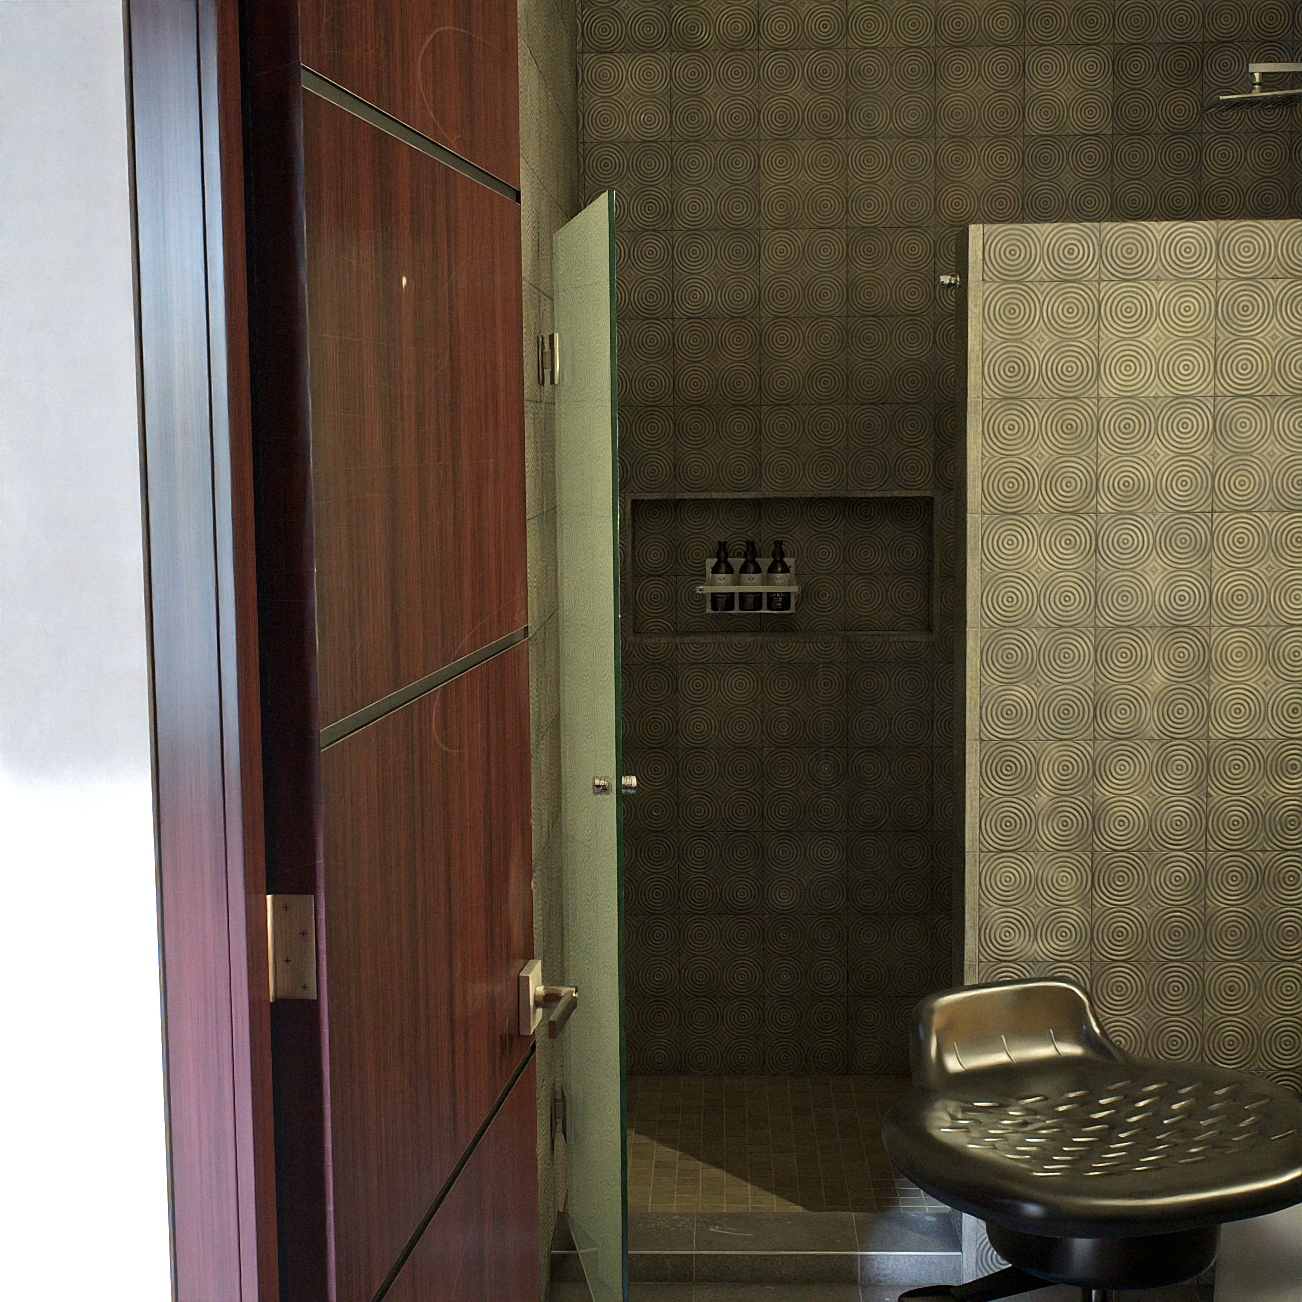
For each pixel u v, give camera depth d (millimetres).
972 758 3660
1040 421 3592
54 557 1330
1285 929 3674
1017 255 3562
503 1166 2105
